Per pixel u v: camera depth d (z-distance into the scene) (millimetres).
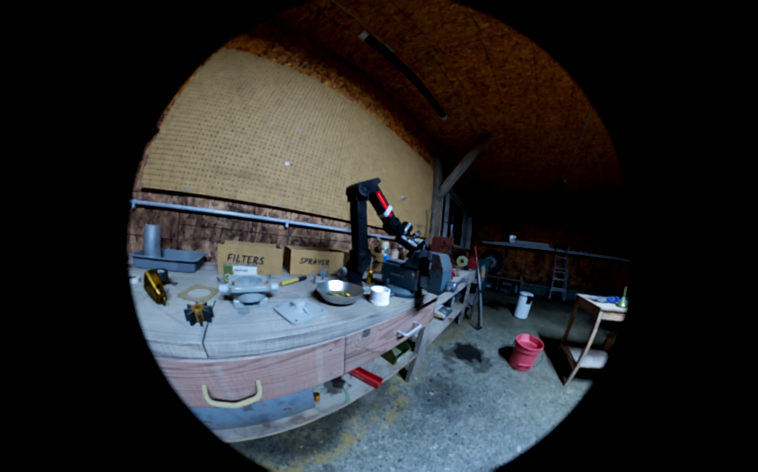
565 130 628
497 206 3901
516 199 2986
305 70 555
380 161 1145
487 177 2485
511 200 3152
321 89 668
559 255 2624
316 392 394
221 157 415
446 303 1644
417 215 1617
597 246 1600
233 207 516
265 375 179
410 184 1474
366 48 605
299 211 779
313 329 268
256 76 355
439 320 1288
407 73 718
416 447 301
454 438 317
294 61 471
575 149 721
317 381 265
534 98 570
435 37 423
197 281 256
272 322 247
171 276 190
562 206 2215
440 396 654
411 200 1509
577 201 1650
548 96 443
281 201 676
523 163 1622
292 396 290
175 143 188
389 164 1225
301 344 245
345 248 1036
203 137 298
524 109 764
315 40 461
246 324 206
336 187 903
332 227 921
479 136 1488
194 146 277
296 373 229
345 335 330
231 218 515
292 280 500
